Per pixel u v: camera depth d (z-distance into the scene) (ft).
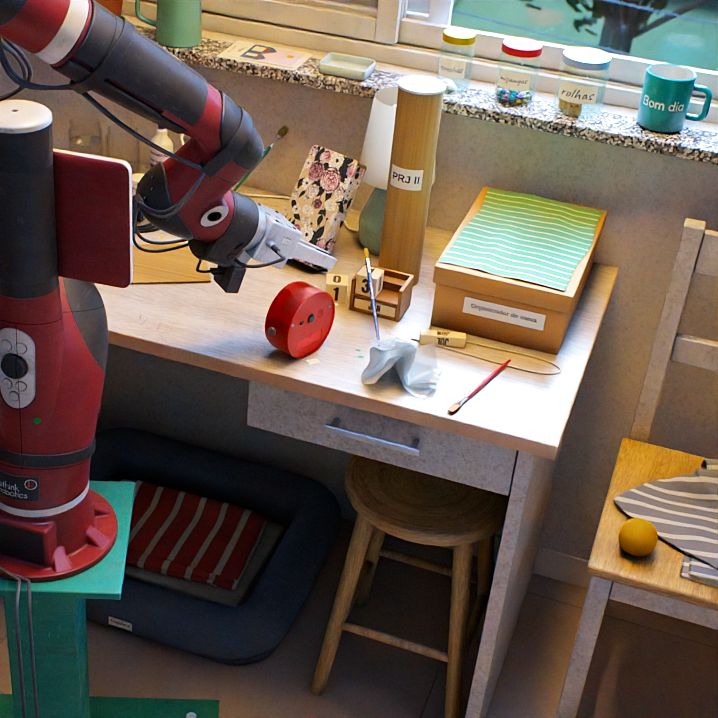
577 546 8.537
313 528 8.320
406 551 8.880
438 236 7.570
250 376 6.267
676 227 7.160
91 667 7.791
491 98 7.139
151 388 9.199
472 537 6.781
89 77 4.860
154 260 7.072
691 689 7.936
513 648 8.145
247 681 7.771
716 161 6.696
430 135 6.520
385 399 6.066
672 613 6.630
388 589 8.541
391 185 6.721
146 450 8.946
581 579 8.640
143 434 9.034
